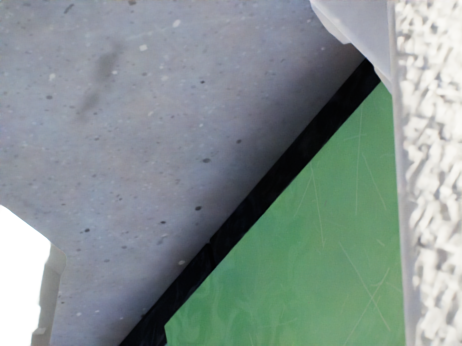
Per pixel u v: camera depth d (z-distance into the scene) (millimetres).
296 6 854
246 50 879
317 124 950
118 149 938
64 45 836
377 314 733
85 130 912
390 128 757
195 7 833
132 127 921
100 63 858
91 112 897
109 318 1133
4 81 851
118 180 969
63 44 835
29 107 878
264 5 846
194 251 1073
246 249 877
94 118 903
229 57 881
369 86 901
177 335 940
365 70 909
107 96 887
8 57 834
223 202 1023
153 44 854
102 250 1042
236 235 1024
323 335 776
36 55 838
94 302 1105
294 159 969
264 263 852
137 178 972
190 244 1063
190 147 955
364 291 748
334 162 802
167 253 1067
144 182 978
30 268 107
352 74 922
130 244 1044
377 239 747
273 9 851
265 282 846
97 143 927
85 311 1114
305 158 956
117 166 954
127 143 934
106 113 901
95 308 1114
